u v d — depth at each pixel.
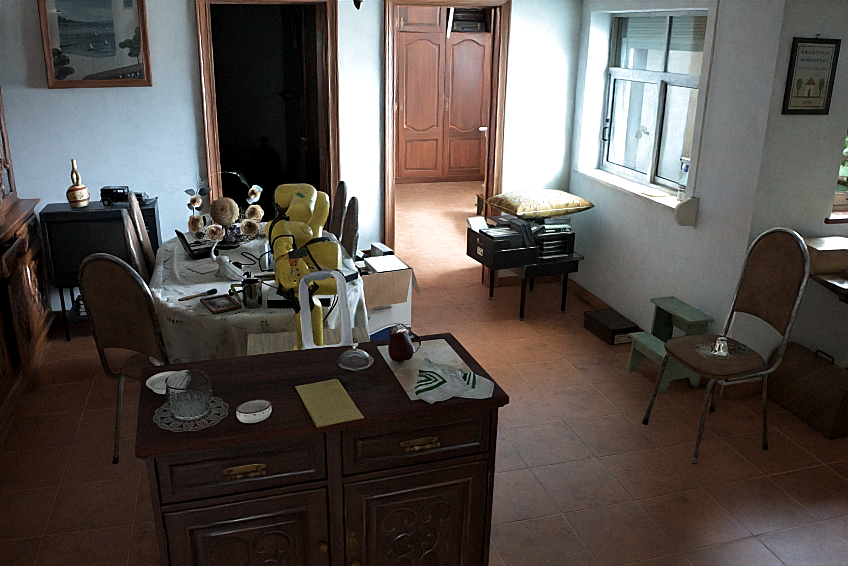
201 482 1.833
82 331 4.521
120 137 4.396
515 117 5.023
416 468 2.026
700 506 2.899
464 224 7.193
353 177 4.865
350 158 4.817
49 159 4.329
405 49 8.549
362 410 1.922
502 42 4.812
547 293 5.306
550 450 3.296
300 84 7.156
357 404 1.953
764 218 3.473
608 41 4.868
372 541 2.066
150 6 4.200
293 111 8.006
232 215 3.606
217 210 3.589
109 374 3.005
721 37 3.550
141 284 2.653
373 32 4.586
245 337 2.815
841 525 2.773
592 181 4.952
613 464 3.189
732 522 2.799
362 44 4.593
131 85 4.280
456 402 1.971
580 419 3.569
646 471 3.138
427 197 8.354
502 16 4.755
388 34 4.595
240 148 9.003
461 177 9.265
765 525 2.779
